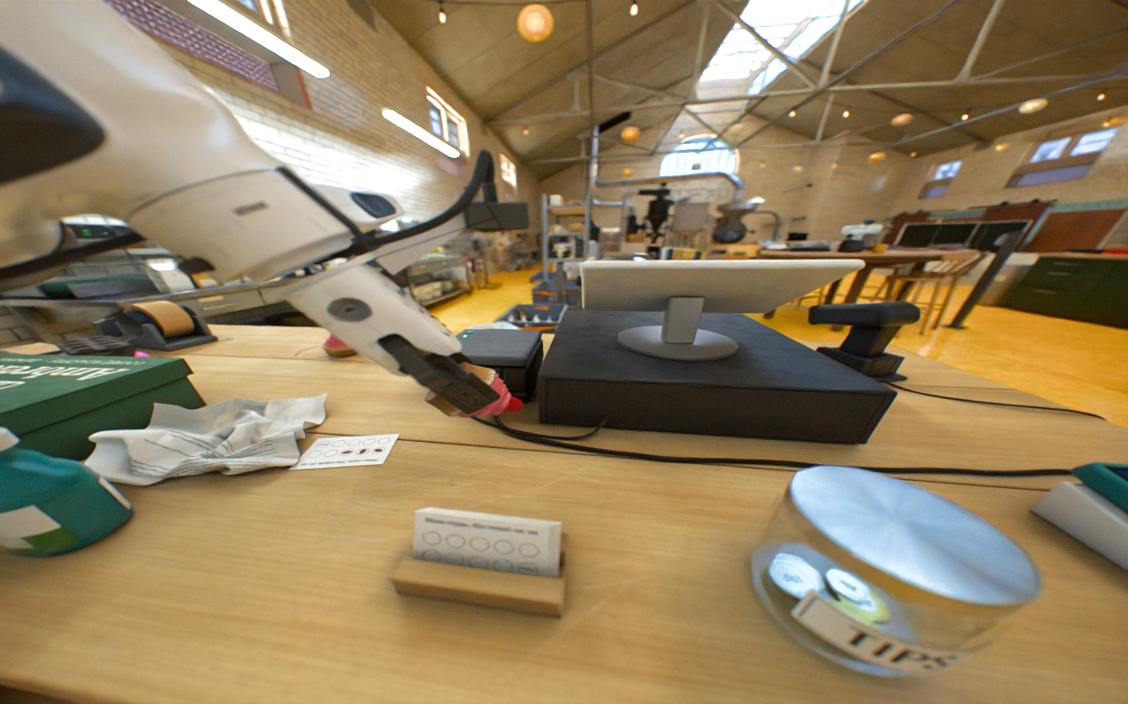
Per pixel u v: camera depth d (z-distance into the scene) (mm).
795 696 155
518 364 405
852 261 296
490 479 299
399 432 375
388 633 182
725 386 324
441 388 210
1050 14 5770
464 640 179
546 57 5843
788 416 331
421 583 191
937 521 152
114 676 166
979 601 119
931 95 8435
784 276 323
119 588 209
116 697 158
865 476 182
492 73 5680
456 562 209
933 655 135
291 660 171
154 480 299
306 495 283
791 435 342
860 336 487
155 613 194
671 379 335
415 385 498
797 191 13519
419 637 180
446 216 195
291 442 337
